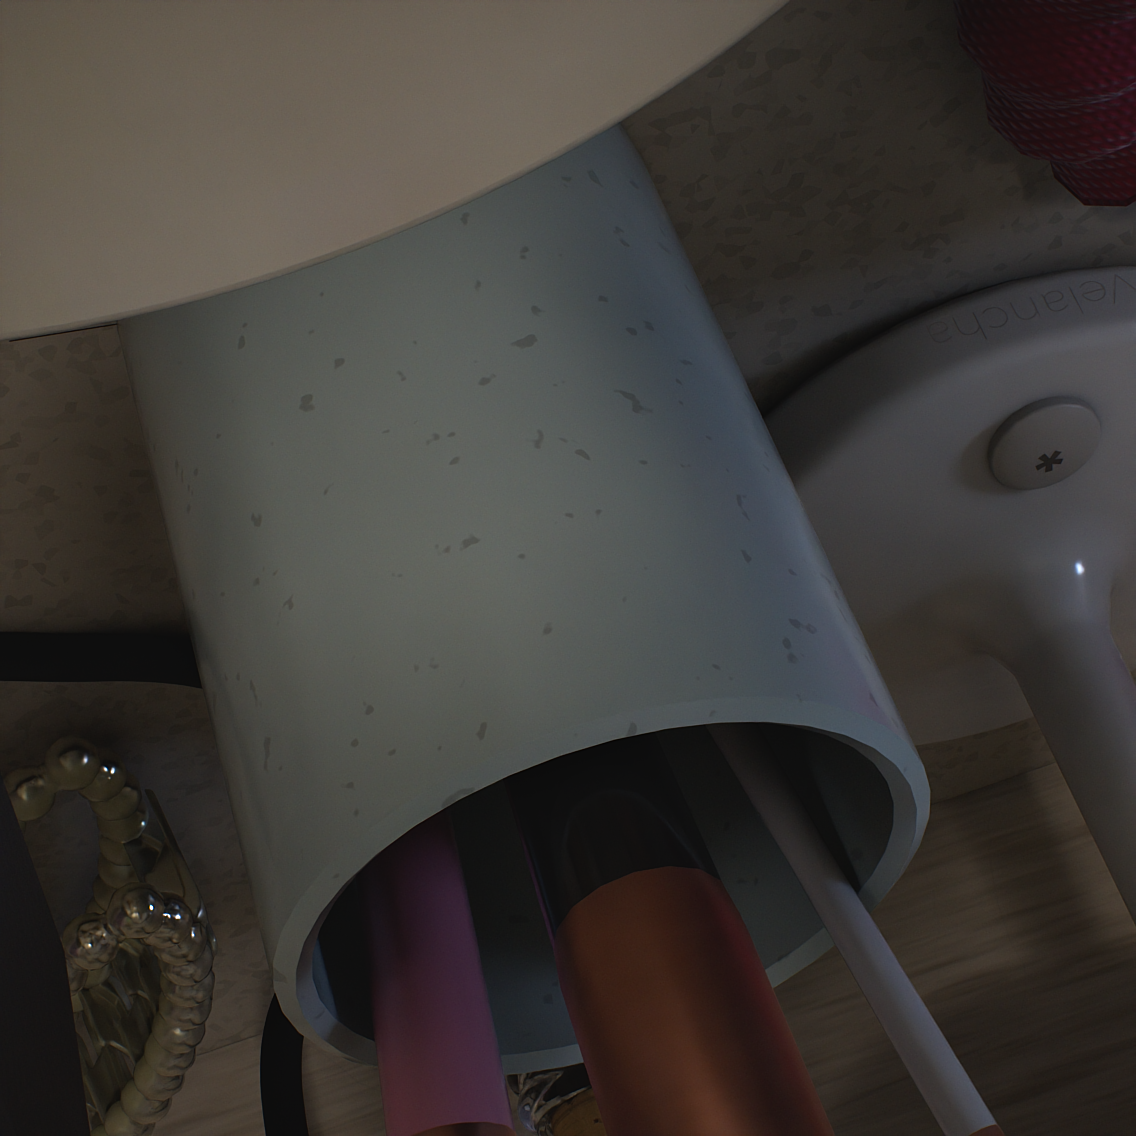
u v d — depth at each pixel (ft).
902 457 1.265
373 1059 0.993
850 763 1.002
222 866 1.476
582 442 0.931
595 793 0.867
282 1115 1.453
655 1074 0.800
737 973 0.823
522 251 0.984
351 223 0.726
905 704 1.432
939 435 1.260
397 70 0.688
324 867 0.887
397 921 0.978
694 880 0.846
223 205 0.708
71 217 0.696
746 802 1.058
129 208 0.699
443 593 0.899
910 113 1.161
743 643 0.893
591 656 0.877
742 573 0.917
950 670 1.406
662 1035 0.806
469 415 0.936
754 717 0.881
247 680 0.945
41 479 1.189
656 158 1.139
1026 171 1.212
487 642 0.885
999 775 1.640
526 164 0.727
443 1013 0.958
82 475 1.194
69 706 1.324
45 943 0.265
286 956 0.920
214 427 0.990
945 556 1.319
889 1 1.106
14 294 0.712
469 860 1.076
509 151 0.721
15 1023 0.238
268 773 0.925
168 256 0.717
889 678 1.401
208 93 0.676
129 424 1.177
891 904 1.633
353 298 0.973
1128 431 1.292
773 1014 0.821
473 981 0.973
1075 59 1.047
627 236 1.019
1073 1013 1.579
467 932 0.984
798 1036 1.598
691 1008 0.809
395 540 0.916
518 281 0.974
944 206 1.215
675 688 0.872
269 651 0.935
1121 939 1.599
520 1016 1.040
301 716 0.914
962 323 1.246
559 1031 1.040
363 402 0.949
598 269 0.992
